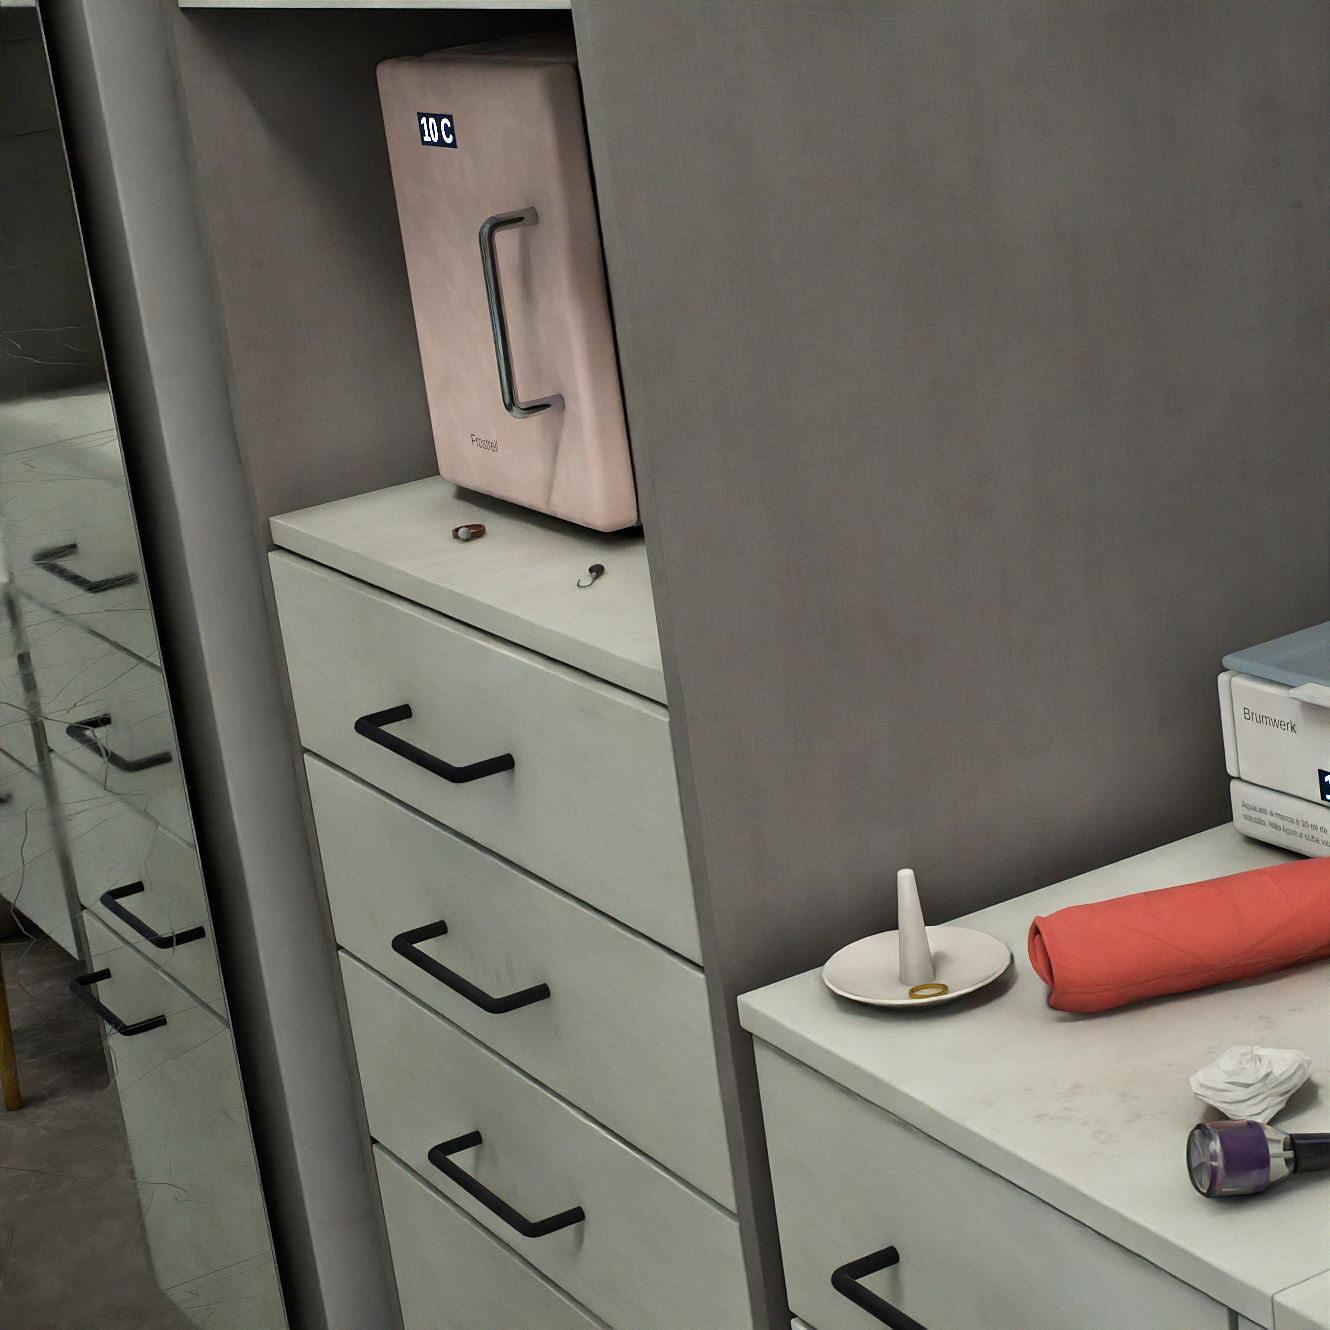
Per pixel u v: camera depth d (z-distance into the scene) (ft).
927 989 4.842
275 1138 7.033
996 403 5.068
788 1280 5.089
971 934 4.973
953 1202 4.509
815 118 4.786
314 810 6.612
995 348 5.045
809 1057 4.775
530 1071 5.881
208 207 6.246
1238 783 5.250
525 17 6.518
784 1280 5.204
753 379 4.823
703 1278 5.401
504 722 5.547
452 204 5.935
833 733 5.033
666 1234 5.497
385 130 6.134
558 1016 5.683
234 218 6.279
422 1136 6.539
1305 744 5.049
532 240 5.662
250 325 6.342
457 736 5.767
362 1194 7.026
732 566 4.871
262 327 6.356
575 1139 5.767
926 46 4.863
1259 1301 3.836
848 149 4.828
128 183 6.280
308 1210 6.965
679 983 5.167
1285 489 5.420
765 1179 5.142
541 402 5.699
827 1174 4.856
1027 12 4.947
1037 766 5.261
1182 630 5.364
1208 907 4.676
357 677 6.163
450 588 5.666
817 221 4.825
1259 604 5.442
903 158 4.882
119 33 6.210
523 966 5.773
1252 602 5.433
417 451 6.590
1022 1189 4.321
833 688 5.015
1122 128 5.087
